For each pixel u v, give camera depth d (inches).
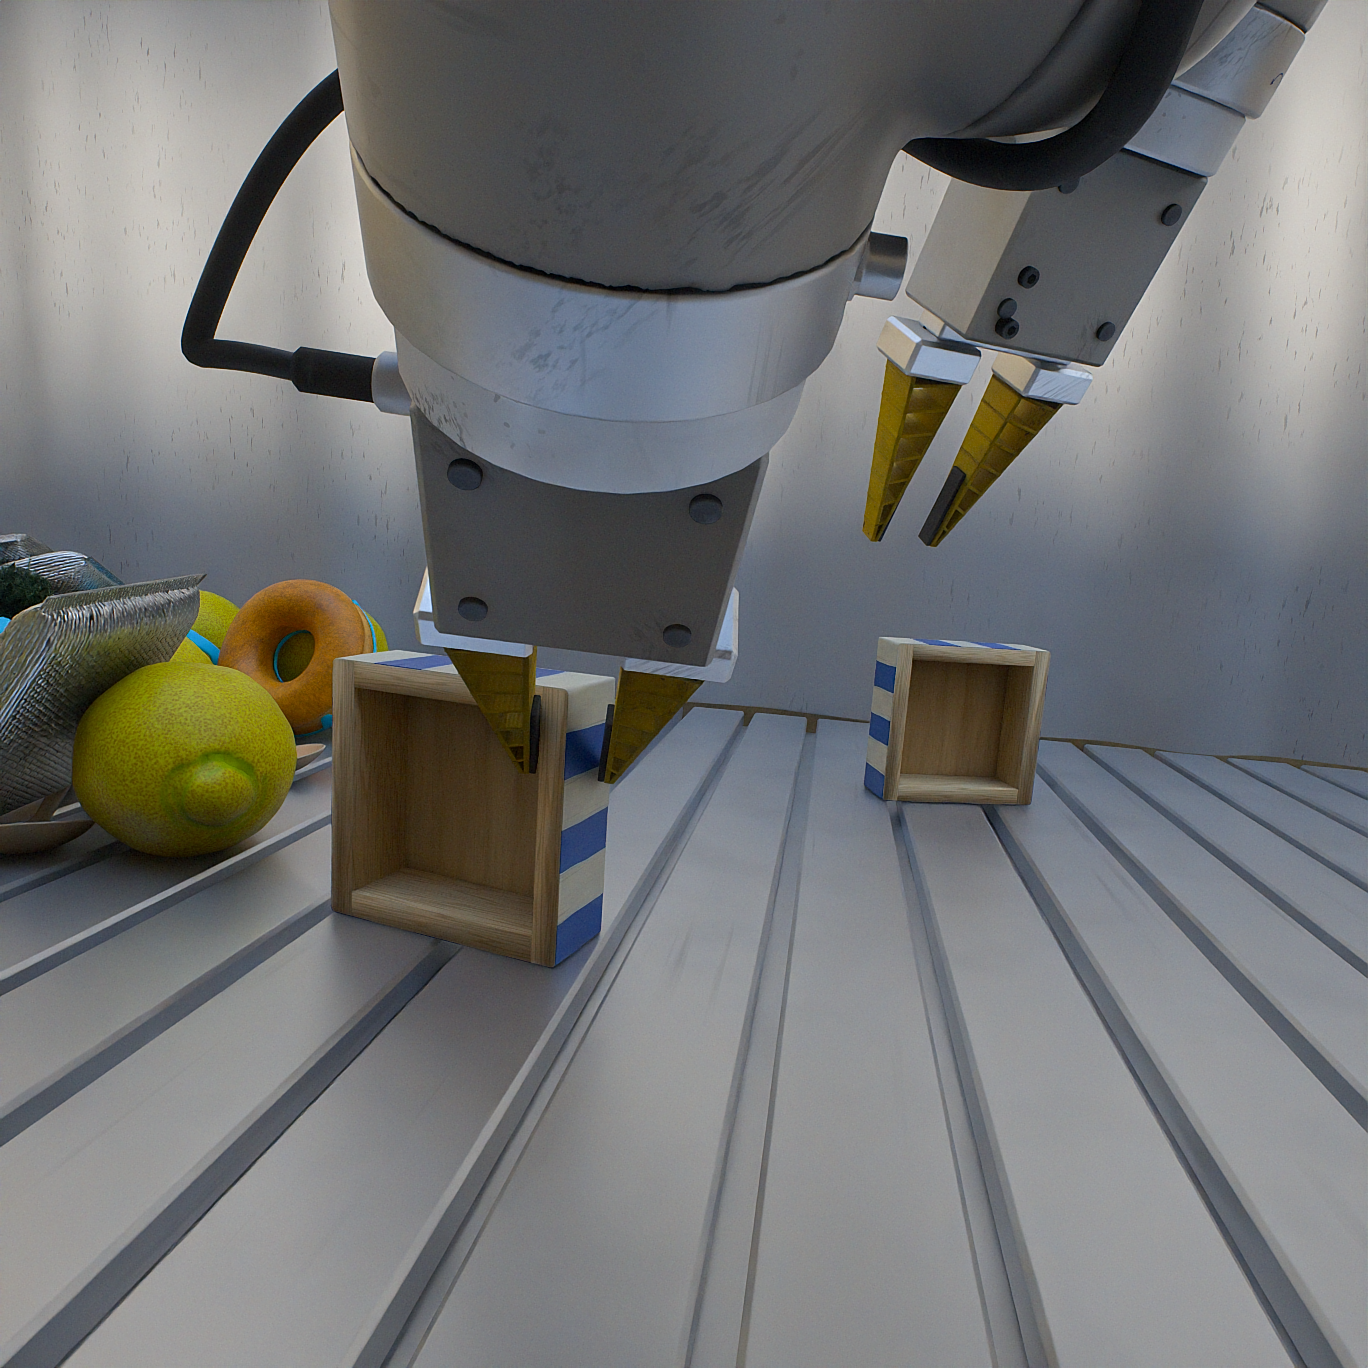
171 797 12.30
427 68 3.86
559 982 10.37
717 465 5.73
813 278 4.82
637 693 9.52
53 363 31.35
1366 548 25.61
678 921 12.28
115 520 31.99
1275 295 24.75
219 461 31.66
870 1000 10.44
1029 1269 6.61
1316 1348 6.33
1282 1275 6.83
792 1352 5.77
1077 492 26.66
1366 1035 10.41
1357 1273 6.76
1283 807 20.93
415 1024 9.28
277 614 21.25
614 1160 7.45
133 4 29.39
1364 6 23.86
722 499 6.37
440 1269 6.82
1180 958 12.18
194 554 32.21
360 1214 6.68
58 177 30.37
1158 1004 10.82
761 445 5.92
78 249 30.69
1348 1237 7.13
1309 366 25.28
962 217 11.33
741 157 4.02
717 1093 8.46
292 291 30.05
